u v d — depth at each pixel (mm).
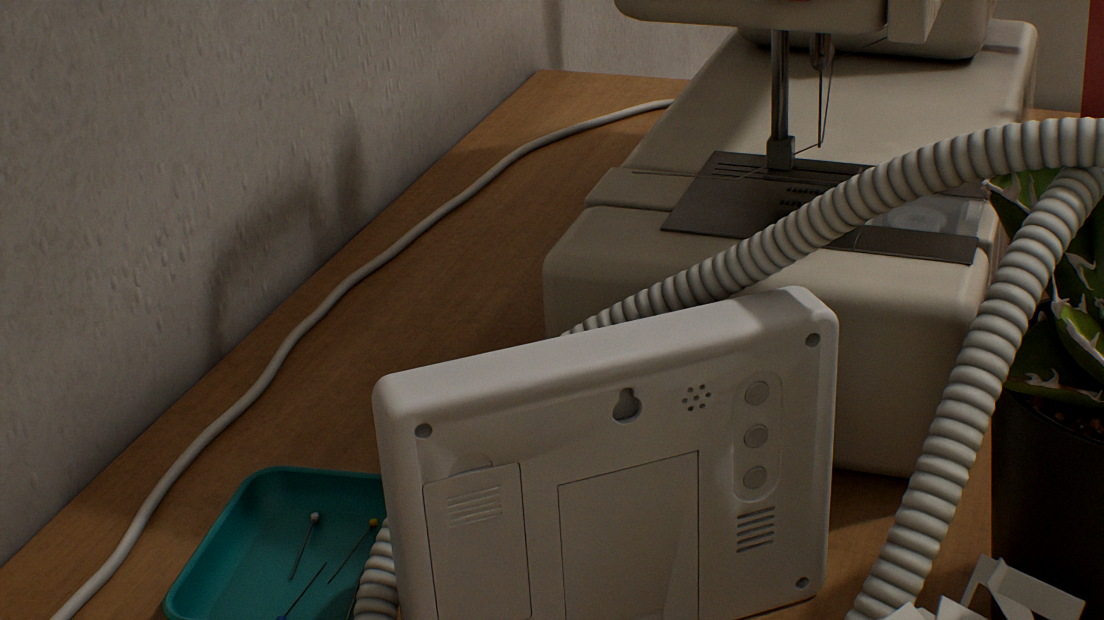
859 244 484
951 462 326
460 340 598
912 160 369
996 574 224
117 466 529
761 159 552
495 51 830
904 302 454
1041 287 338
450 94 781
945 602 225
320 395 566
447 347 593
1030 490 367
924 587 442
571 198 716
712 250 489
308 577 461
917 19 429
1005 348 331
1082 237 383
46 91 476
